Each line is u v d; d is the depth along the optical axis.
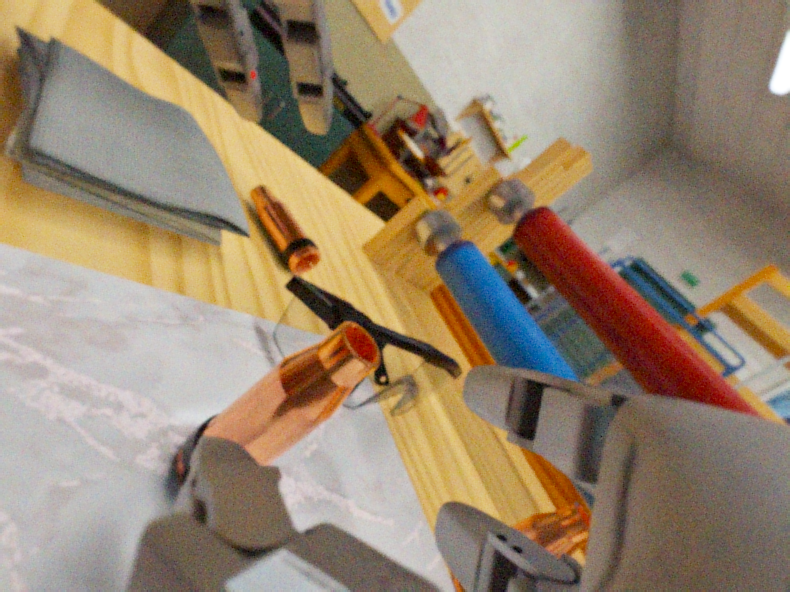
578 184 4.468
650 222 4.503
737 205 4.082
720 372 1.733
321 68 0.255
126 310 0.146
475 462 0.310
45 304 0.124
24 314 0.117
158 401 0.132
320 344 0.110
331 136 2.162
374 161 2.514
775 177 3.556
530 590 0.106
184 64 1.635
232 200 0.214
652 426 0.056
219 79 0.274
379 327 0.192
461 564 0.131
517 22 2.669
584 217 4.957
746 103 3.249
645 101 3.855
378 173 2.448
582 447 0.093
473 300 0.349
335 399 0.109
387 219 3.600
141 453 0.117
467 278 0.359
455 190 3.664
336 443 0.190
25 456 0.096
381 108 2.733
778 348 1.805
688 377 0.281
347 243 0.418
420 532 0.196
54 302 0.126
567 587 0.106
